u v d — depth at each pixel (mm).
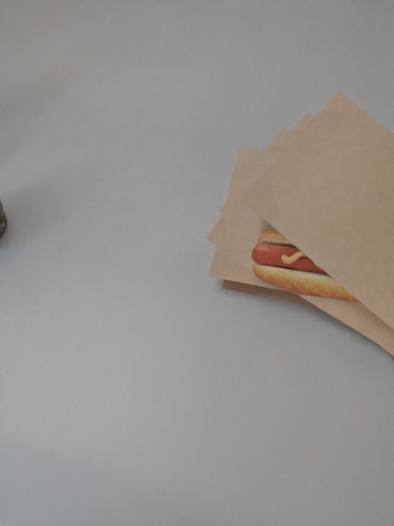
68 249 595
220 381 510
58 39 812
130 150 682
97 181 652
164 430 484
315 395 503
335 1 878
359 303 527
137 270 580
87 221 617
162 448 475
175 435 481
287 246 530
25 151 679
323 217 513
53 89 747
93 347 529
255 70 775
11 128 702
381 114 724
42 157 673
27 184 648
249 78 765
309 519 444
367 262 504
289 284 532
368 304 505
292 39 818
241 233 557
